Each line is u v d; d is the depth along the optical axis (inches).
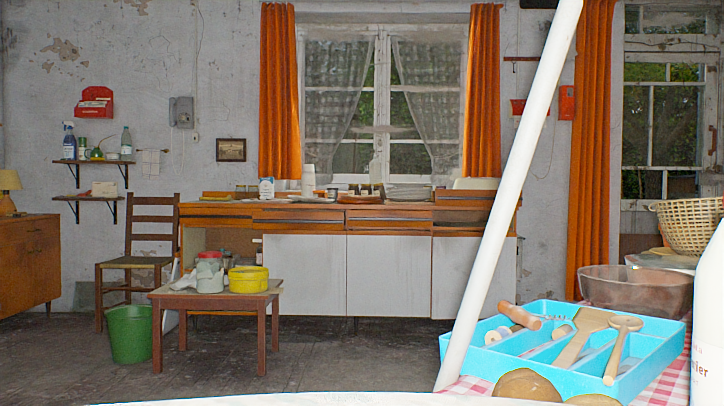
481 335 31.66
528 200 152.41
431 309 133.92
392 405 14.82
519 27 150.49
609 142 146.55
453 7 151.01
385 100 162.76
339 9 151.84
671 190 309.00
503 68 151.24
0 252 128.44
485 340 30.88
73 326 143.12
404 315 133.41
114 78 153.98
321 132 161.81
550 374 24.25
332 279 133.52
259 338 108.43
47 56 154.20
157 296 107.81
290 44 149.01
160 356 109.36
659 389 26.17
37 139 155.07
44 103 154.71
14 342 128.97
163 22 153.19
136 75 153.81
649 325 33.04
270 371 111.26
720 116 163.02
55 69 154.32
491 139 151.06
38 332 137.26
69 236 155.91
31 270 140.10
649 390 26.04
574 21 22.31
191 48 153.23
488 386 25.90
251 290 108.33
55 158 155.16
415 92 160.96
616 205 151.92
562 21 22.31
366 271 133.25
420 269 132.92
